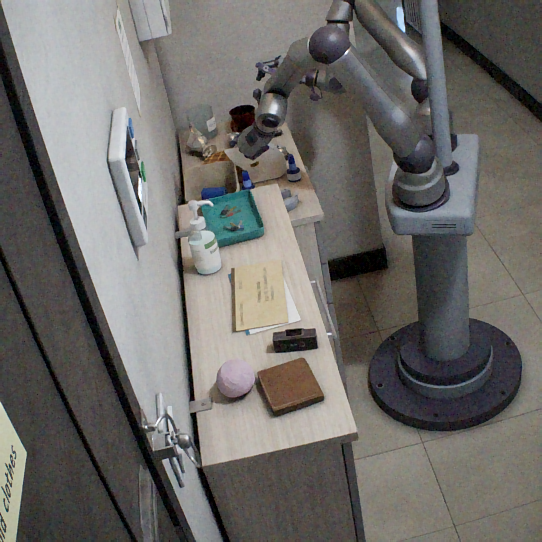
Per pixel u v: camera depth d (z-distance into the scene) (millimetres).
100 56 1231
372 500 2297
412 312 3002
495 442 2380
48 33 837
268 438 1285
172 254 1716
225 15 2623
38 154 658
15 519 421
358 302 3118
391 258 3322
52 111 786
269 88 2008
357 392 2702
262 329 1523
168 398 1159
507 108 4329
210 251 1686
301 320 1528
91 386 700
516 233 3298
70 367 642
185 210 1976
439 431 2473
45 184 671
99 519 605
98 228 913
